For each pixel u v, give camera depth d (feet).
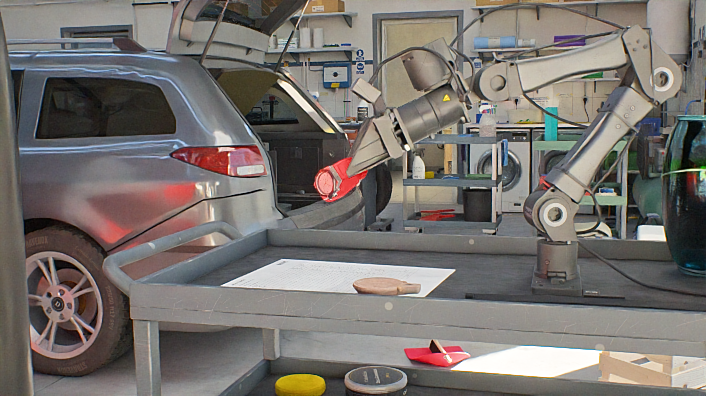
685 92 23.020
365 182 20.928
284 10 14.163
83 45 44.055
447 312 3.452
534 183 16.087
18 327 0.843
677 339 3.207
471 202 20.090
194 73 11.070
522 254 4.998
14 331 0.838
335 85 29.192
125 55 11.379
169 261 10.463
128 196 10.480
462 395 5.092
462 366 11.416
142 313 3.866
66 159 10.811
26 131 11.225
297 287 4.207
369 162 4.001
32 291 11.561
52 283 11.156
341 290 4.127
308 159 14.674
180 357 12.001
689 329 3.190
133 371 11.404
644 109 4.092
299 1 14.121
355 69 29.390
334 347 12.379
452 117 4.047
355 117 29.296
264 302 3.683
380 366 5.232
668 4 22.066
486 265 4.697
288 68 29.364
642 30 4.006
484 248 5.059
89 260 10.816
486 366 11.401
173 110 10.715
